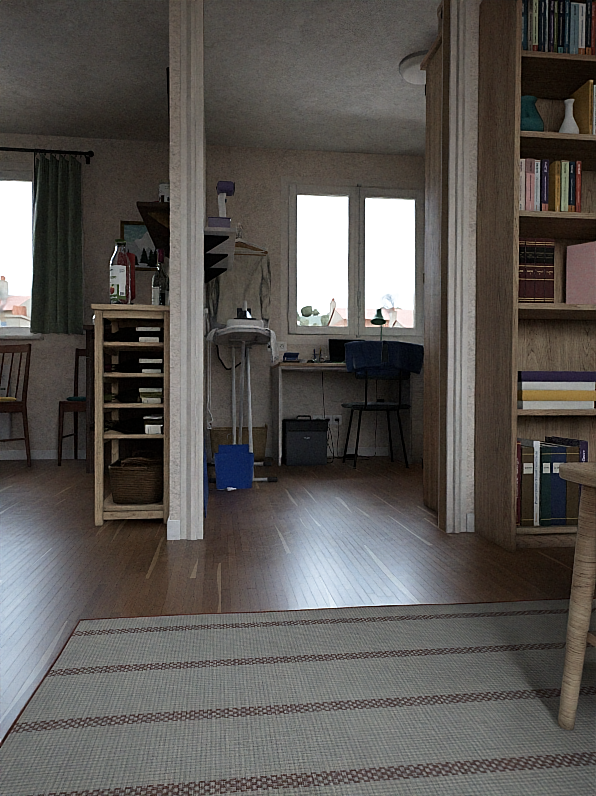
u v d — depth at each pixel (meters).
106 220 4.848
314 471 4.135
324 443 4.467
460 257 2.341
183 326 2.229
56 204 4.708
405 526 2.467
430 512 2.754
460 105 2.332
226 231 3.417
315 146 4.967
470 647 1.296
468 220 2.361
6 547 2.121
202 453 2.237
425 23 3.311
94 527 2.430
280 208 5.023
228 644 1.306
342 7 3.175
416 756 0.910
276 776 0.861
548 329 2.392
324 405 5.094
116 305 2.448
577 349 2.409
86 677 1.155
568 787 0.843
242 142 4.894
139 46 3.543
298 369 4.563
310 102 4.213
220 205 3.521
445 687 1.121
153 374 2.512
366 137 4.788
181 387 2.231
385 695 1.091
